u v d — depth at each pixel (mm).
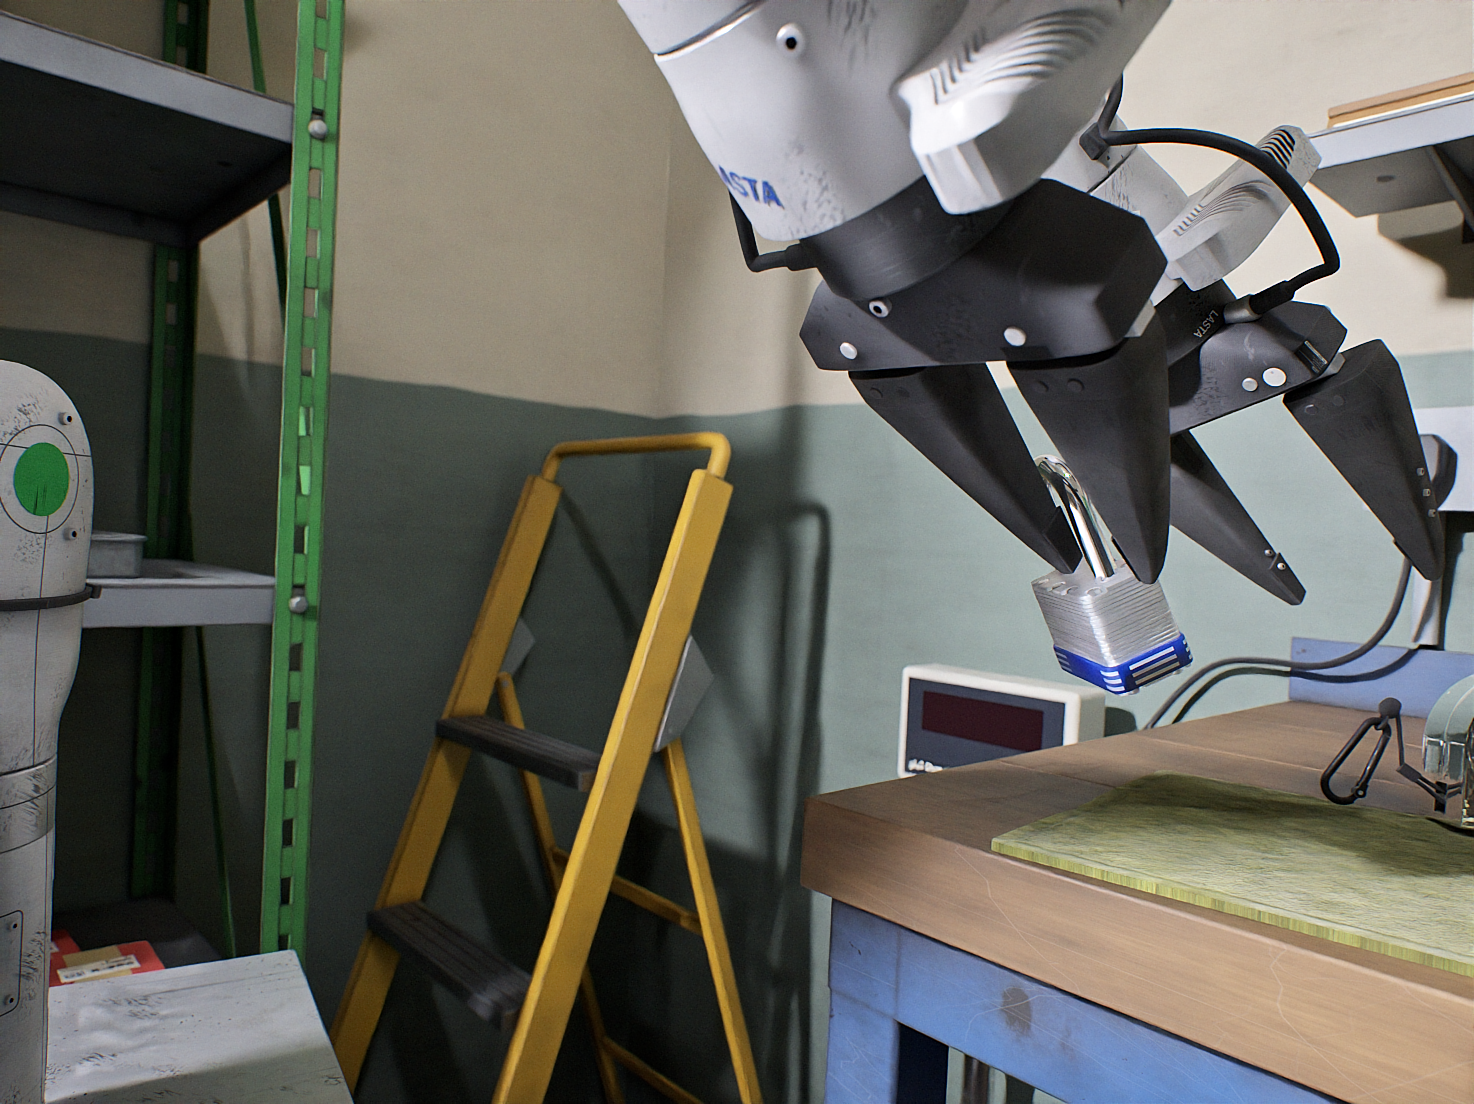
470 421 1460
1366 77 922
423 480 1416
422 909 1339
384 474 1378
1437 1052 306
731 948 1521
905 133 231
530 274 1515
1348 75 933
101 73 745
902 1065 474
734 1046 1278
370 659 1376
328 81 852
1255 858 420
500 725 1360
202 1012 556
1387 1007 316
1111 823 464
